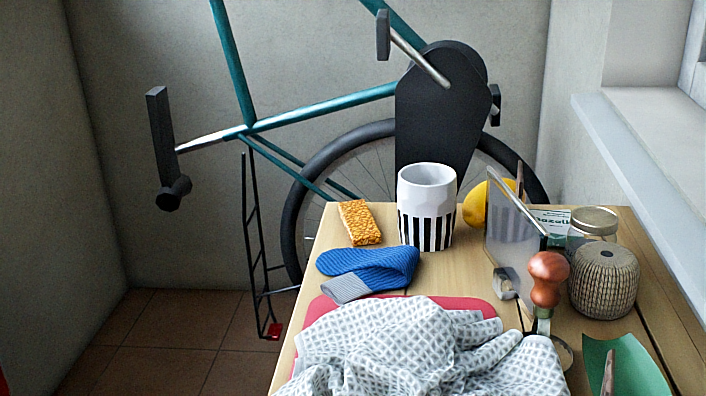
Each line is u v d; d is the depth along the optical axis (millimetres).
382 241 917
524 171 1433
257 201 1625
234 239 2045
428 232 869
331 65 1757
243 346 1874
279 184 1939
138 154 1944
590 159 1222
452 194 861
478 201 909
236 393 1704
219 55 1778
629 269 710
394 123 1417
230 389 1719
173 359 1835
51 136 1708
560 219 945
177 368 1801
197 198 1991
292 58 1760
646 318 739
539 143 1766
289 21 1716
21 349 1592
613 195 1071
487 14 1654
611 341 675
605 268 710
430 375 600
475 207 903
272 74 1787
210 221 2024
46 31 1680
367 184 1908
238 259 2078
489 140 1412
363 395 589
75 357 1841
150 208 2026
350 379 593
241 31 1741
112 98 1870
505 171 1448
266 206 1978
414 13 1672
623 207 982
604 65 1141
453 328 684
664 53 1121
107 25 1773
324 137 1855
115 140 1931
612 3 1093
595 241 760
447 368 609
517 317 750
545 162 1675
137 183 1990
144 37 1778
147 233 2070
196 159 1931
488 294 793
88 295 1908
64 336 1783
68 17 1775
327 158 1466
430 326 637
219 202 1990
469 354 649
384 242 915
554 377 620
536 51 1683
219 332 1937
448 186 849
